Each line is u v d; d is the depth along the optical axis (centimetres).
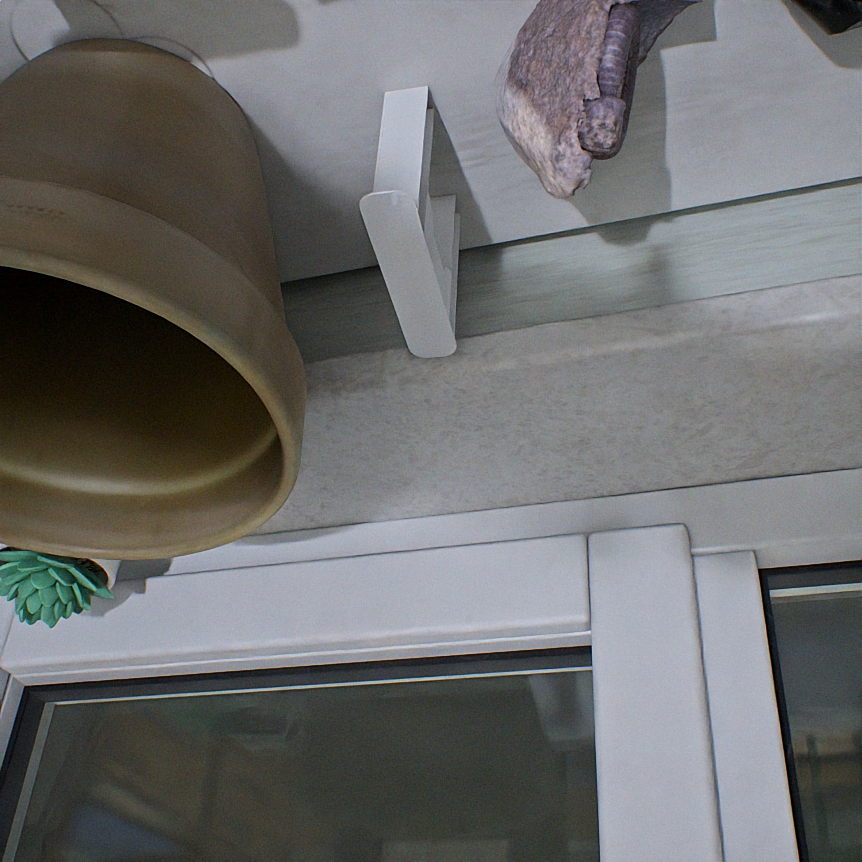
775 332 57.1
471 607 66.9
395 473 70.7
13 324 62.8
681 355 59.1
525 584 66.7
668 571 64.2
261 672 73.1
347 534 75.9
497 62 57.3
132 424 63.3
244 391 60.1
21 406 62.0
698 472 68.5
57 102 50.3
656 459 67.5
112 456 62.5
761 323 57.0
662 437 65.6
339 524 76.7
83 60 54.3
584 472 69.3
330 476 71.5
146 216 44.5
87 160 46.7
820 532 65.0
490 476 70.3
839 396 61.2
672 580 63.8
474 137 61.5
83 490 61.8
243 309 46.3
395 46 56.9
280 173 64.7
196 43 57.5
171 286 43.2
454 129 61.2
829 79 57.0
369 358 64.4
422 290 57.5
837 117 58.9
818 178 62.5
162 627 73.4
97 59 54.5
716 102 58.6
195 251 45.3
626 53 47.6
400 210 52.9
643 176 63.1
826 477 67.0
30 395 62.5
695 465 67.8
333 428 66.9
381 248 55.1
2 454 60.7
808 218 64.0
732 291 62.6
